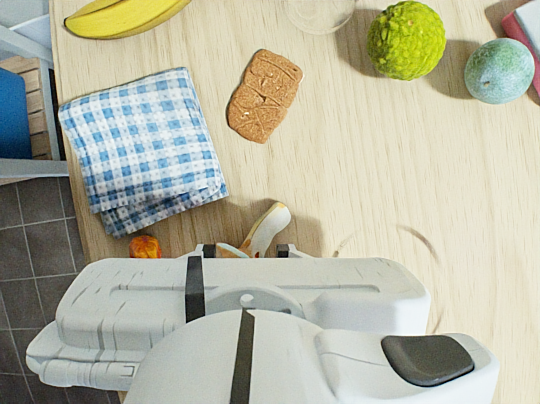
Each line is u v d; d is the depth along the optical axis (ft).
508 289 0.876
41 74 3.048
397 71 0.747
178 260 0.658
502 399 0.900
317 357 0.297
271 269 0.630
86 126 0.845
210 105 0.909
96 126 0.847
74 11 0.922
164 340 0.340
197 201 0.876
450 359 0.320
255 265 0.645
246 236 0.928
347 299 0.468
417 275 0.896
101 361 0.435
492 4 0.822
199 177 0.851
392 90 0.866
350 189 0.894
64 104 0.860
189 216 0.937
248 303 0.488
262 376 0.254
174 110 0.852
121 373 0.407
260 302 0.480
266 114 0.874
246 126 0.881
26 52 2.845
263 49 0.869
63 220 3.603
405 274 0.586
